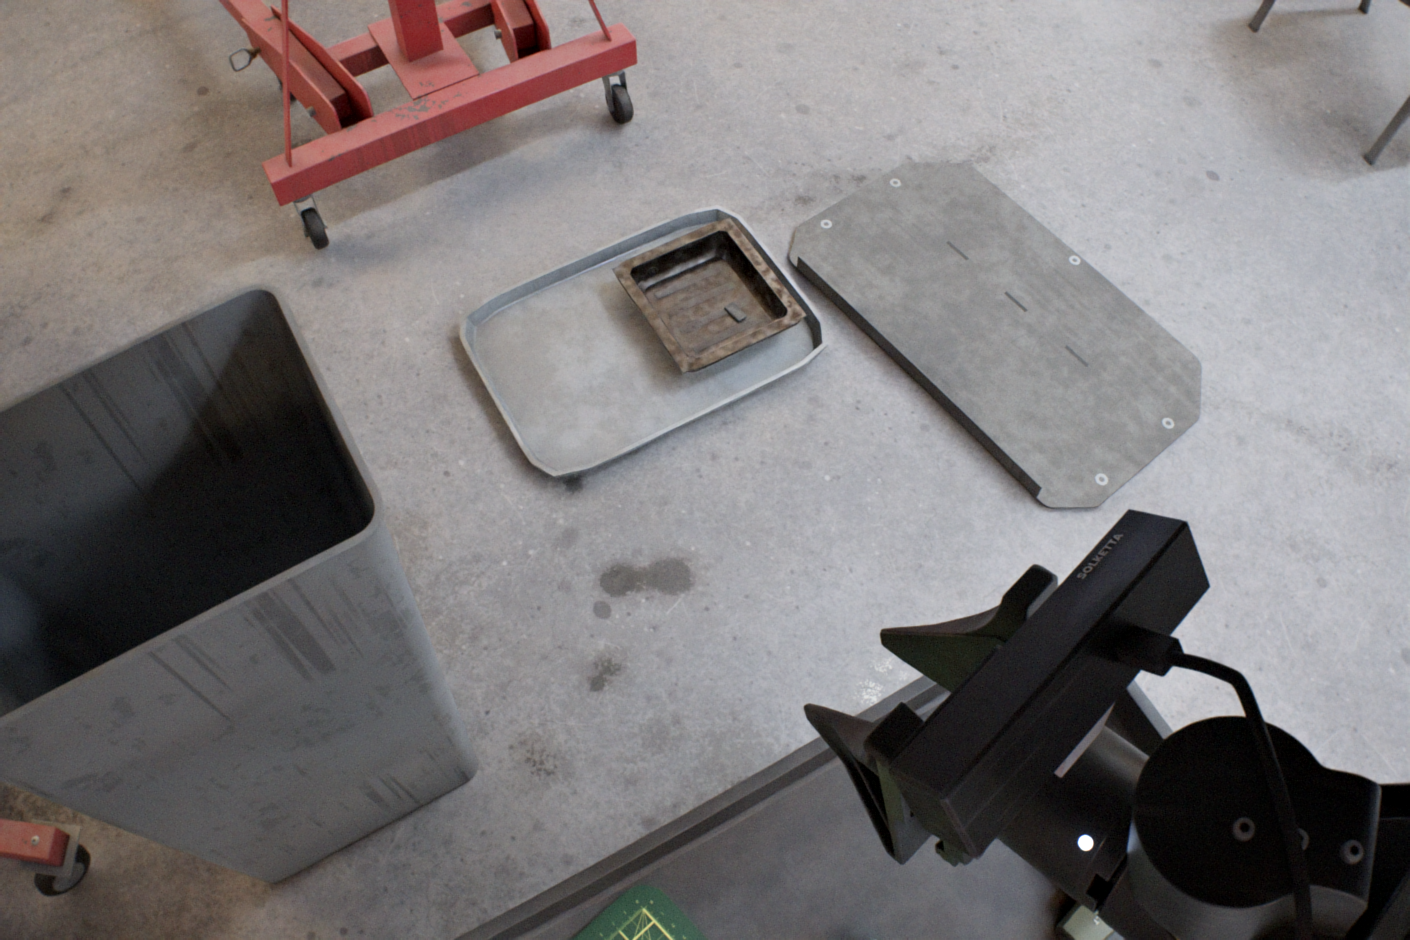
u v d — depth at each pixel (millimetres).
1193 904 292
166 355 1167
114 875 1690
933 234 2356
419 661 1314
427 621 1925
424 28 2289
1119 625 342
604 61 2382
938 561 1985
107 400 1164
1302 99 2630
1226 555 1989
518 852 1728
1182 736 316
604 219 2389
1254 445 2109
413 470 2077
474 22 2474
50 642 1350
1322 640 1902
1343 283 2323
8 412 1098
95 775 1099
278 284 2304
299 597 1048
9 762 986
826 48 2678
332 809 1553
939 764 324
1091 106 2588
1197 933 312
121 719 1041
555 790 1779
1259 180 2476
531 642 1907
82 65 2692
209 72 2657
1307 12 2819
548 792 1777
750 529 2017
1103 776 378
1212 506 2041
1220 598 1946
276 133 2537
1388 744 1800
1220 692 1856
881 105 2575
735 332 2226
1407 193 2473
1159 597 350
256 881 1695
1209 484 2065
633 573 1973
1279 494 2054
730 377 2178
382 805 1653
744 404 2151
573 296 2278
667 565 1981
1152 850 299
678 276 2300
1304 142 2548
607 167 2468
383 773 1546
